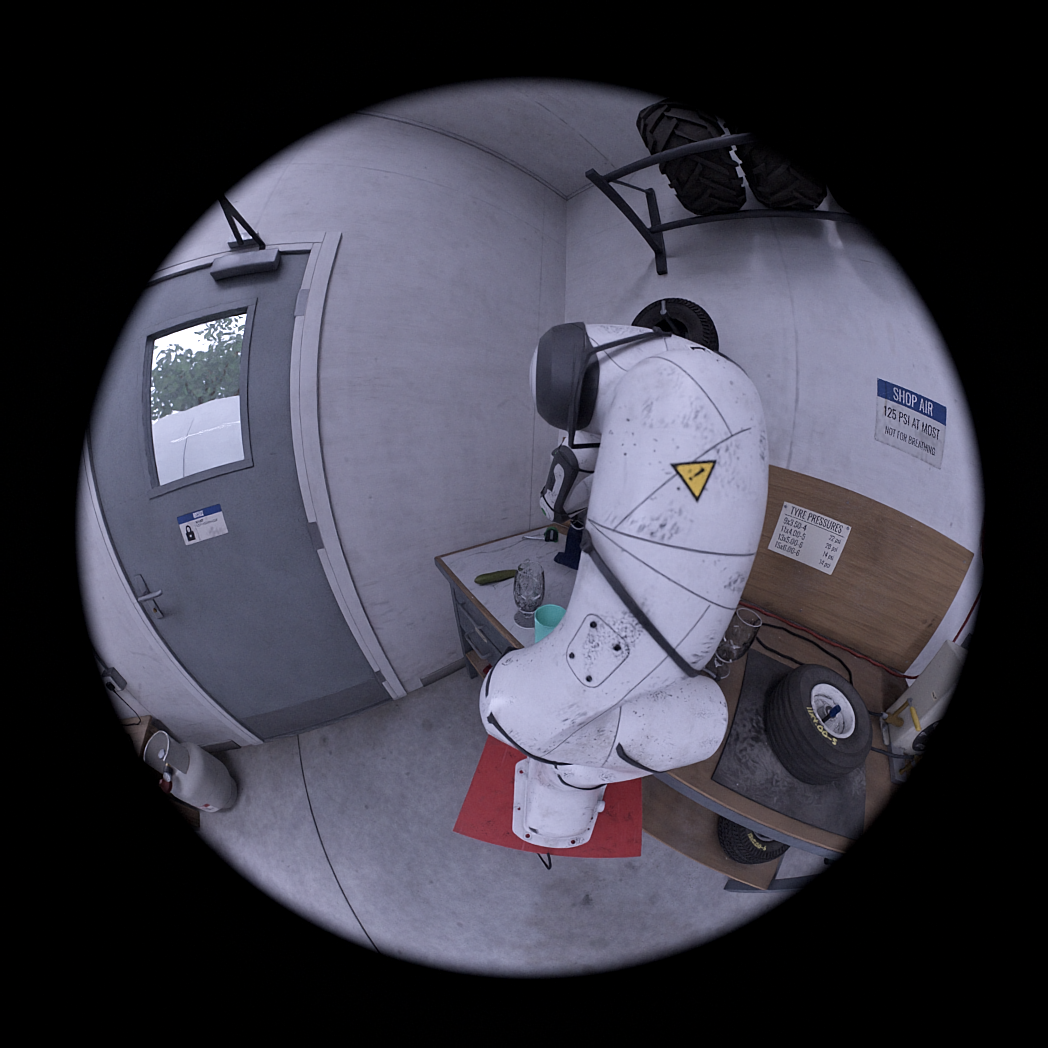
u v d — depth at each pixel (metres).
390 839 0.310
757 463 0.072
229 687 0.347
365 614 0.770
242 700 0.386
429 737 0.819
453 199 0.331
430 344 0.627
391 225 0.300
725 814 0.121
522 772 0.312
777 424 0.454
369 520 0.708
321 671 0.679
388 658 0.902
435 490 0.844
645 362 0.092
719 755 0.217
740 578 0.084
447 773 0.667
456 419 0.801
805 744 0.118
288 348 0.341
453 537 0.964
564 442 0.376
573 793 0.208
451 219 0.393
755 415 0.070
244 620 0.429
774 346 0.365
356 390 0.539
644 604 0.098
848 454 0.285
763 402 0.468
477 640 0.851
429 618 1.003
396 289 0.460
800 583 0.461
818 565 0.407
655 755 0.120
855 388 0.199
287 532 0.520
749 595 0.613
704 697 0.140
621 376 0.121
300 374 0.395
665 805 0.383
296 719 0.586
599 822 0.208
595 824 0.205
